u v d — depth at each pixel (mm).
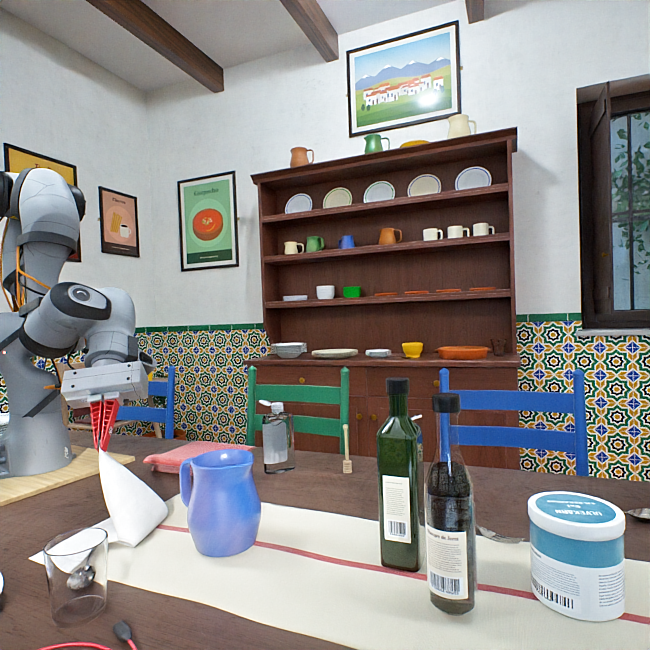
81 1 2583
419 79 2783
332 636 511
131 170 3471
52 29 2817
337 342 3032
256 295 3299
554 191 2530
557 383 2552
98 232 3180
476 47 2658
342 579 622
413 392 2416
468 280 2693
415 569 628
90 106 3144
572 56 2471
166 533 777
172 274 3589
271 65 3180
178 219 3545
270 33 2937
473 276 2681
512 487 922
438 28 2719
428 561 540
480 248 2660
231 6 2670
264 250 3007
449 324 2745
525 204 2589
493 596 573
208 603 580
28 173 984
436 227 2753
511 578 610
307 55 3072
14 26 2671
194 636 521
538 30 2530
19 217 980
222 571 653
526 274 2601
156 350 3654
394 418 645
